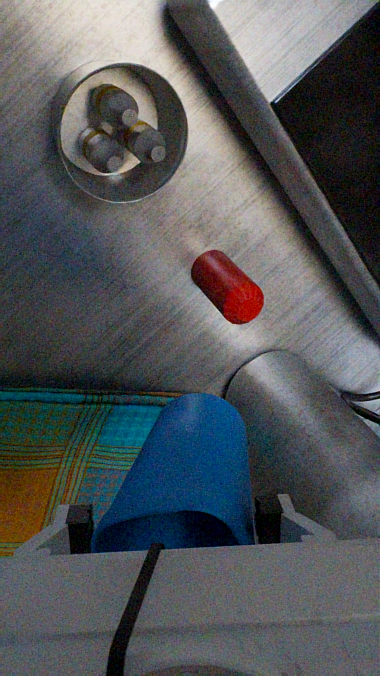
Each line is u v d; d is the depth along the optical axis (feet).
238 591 0.607
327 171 1.083
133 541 0.899
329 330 1.604
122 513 0.767
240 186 1.278
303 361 1.529
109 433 1.447
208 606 0.588
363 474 1.169
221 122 1.187
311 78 0.978
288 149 1.052
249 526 0.829
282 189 1.320
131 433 1.475
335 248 1.267
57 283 1.236
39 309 1.252
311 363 1.645
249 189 1.290
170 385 1.495
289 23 0.931
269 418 1.379
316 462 1.235
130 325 1.357
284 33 0.936
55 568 0.646
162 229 1.262
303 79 0.974
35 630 0.562
